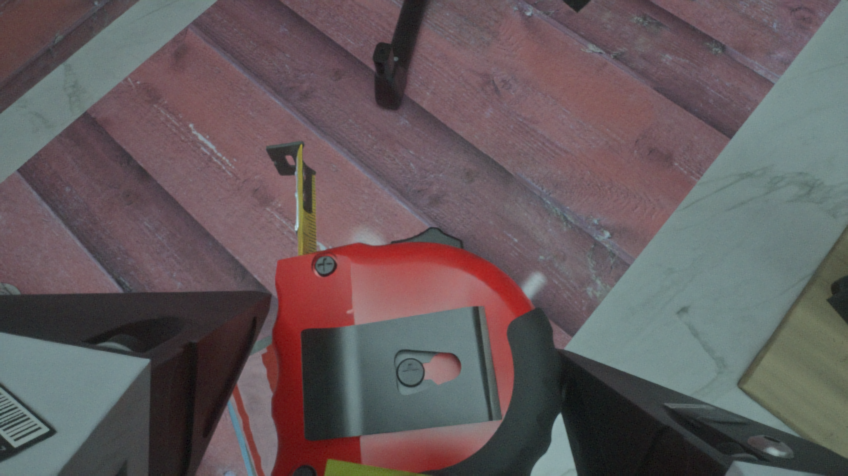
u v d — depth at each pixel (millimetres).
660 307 394
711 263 403
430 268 115
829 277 384
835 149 428
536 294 402
